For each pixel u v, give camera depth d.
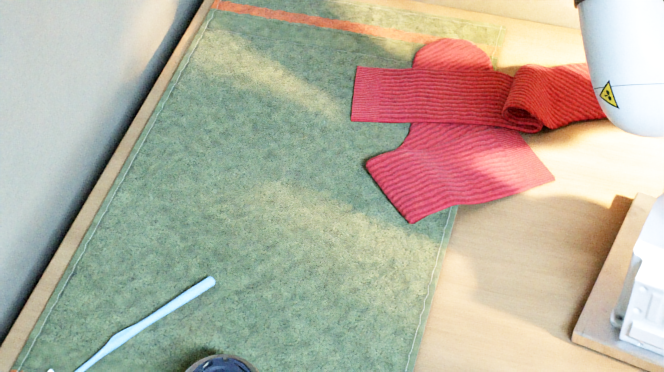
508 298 1.003
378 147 1.121
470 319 0.988
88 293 1.003
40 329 0.978
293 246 1.037
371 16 1.255
